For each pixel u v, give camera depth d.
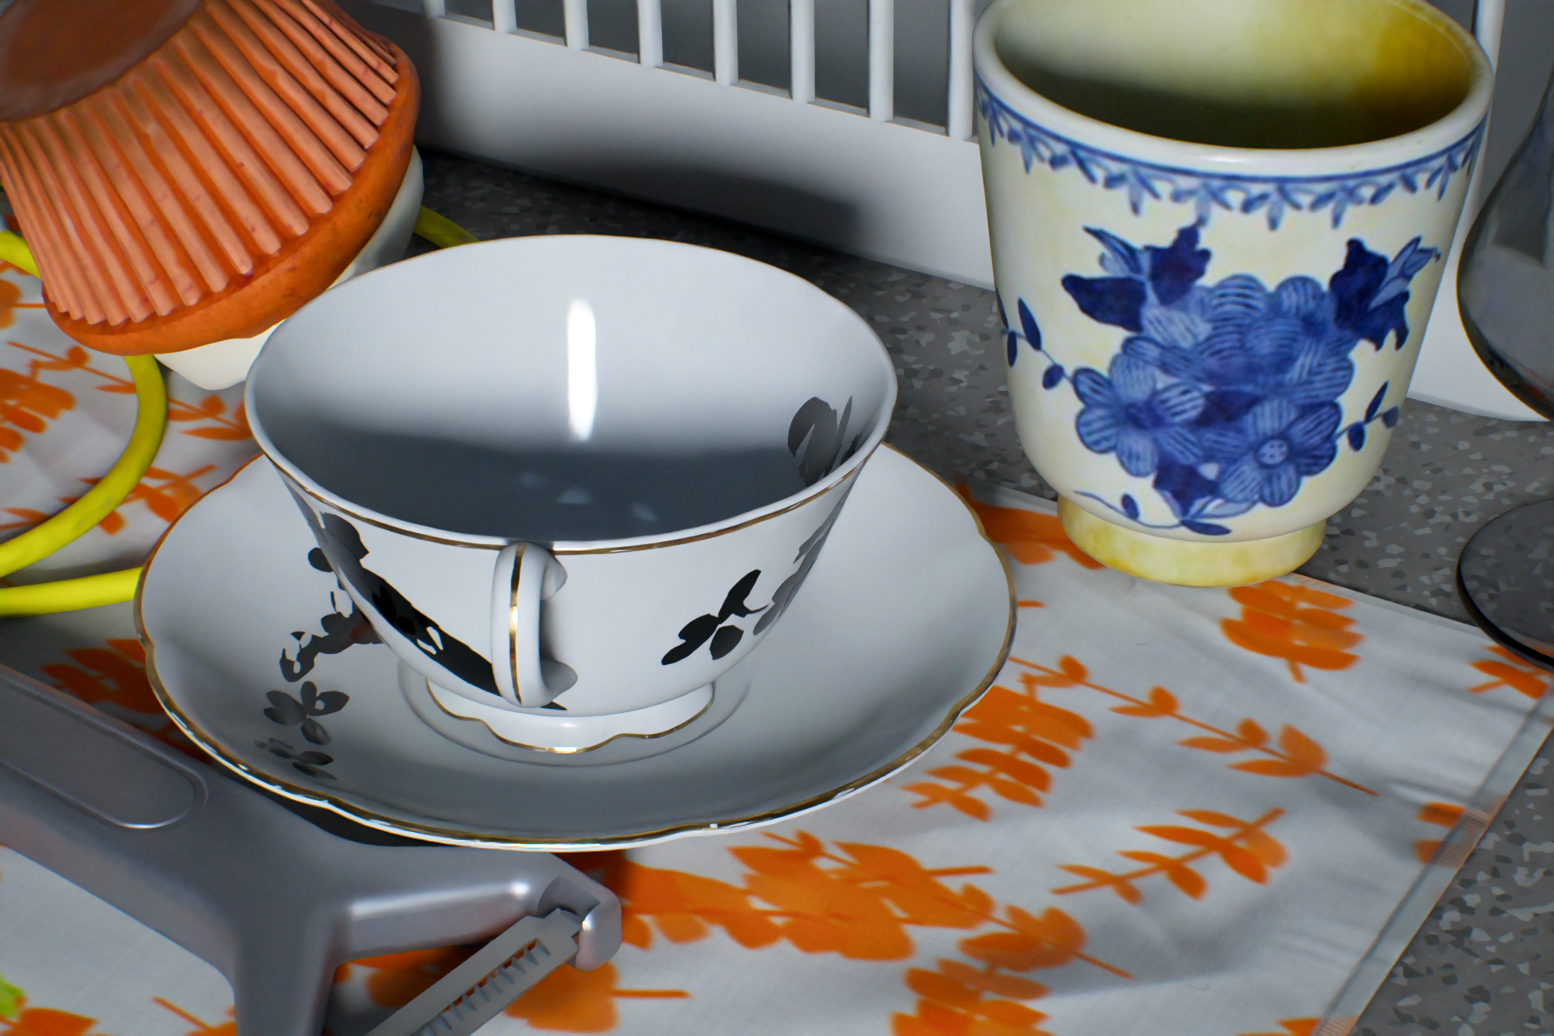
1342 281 0.598
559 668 0.560
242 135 0.650
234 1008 0.553
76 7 0.667
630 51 0.799
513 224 0.746
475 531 0.619
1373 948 0.565
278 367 0.589
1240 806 0.594
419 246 0.739
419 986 0.557
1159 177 0.587
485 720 0.592
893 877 0.579
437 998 0.541
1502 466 0.676
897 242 0.725
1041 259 0.610
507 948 0.551
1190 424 0.612
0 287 0.724
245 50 0.650
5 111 0.652
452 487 0.619
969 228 0.716
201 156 0.647
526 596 0.527
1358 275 0.599
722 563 0.555
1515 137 0.771
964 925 0.570
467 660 0.568
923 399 0.694
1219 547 0.636
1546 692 0.618
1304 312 0.600
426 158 0.768
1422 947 0.567
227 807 0.564
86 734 0.578
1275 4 0.651
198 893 0.549
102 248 0.656
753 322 0.614
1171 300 0.599
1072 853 0.584
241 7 0.650
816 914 0.572
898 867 0.581
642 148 0.741
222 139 0.648
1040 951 0.565
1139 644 0.629
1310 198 0.586
